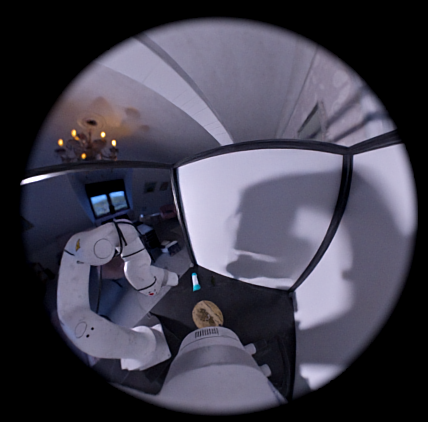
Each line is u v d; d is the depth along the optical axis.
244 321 0.205
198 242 0.424
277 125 0.753
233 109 0.597
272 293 0.293
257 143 0.166
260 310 0.234
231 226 0.304
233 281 0.395
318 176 0.133
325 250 0.155
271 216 0.230
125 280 0.915
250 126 0.891
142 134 0.724
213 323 0.172
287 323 0.153
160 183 2.692
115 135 0.491
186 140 1.217
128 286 0.835
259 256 0.295
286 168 0.169
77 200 0.640
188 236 0.446
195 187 0.314
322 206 0.149
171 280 0.284
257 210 0.244
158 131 0.790
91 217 1.216
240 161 0.215
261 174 0.204
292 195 0.184
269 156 0.177
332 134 0.151
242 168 0.220
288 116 0.496
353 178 0.070
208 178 0.277
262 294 0.301
